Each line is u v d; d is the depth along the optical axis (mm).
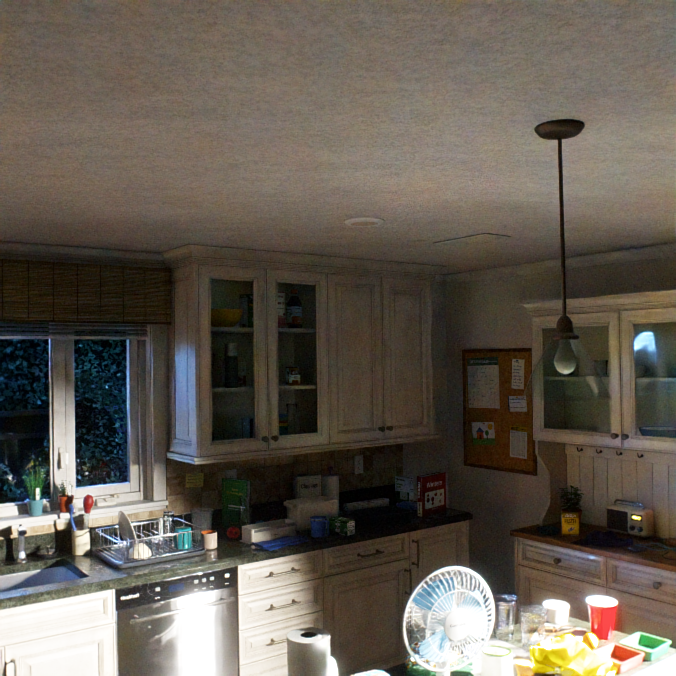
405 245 3875
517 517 4790
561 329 1862
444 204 2847
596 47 1399
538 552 4105
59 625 3077
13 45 1349
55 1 1186
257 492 4362
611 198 2766
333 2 1212
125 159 2142
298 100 1677
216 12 1240
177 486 4066
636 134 1960
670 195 2719
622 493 4166
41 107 1686
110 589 3178
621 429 3859
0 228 3192
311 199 2727
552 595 4020
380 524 4219
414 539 4257
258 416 3993
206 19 1266
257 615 3649
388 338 4546
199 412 3792
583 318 4050
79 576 3366
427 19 1278
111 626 3208
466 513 4491
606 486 4249
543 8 1239
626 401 3839
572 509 4348
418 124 1863
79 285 3714
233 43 1366
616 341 3887
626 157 2190
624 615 3673
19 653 2979
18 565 3442
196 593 3445
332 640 3896
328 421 4261
